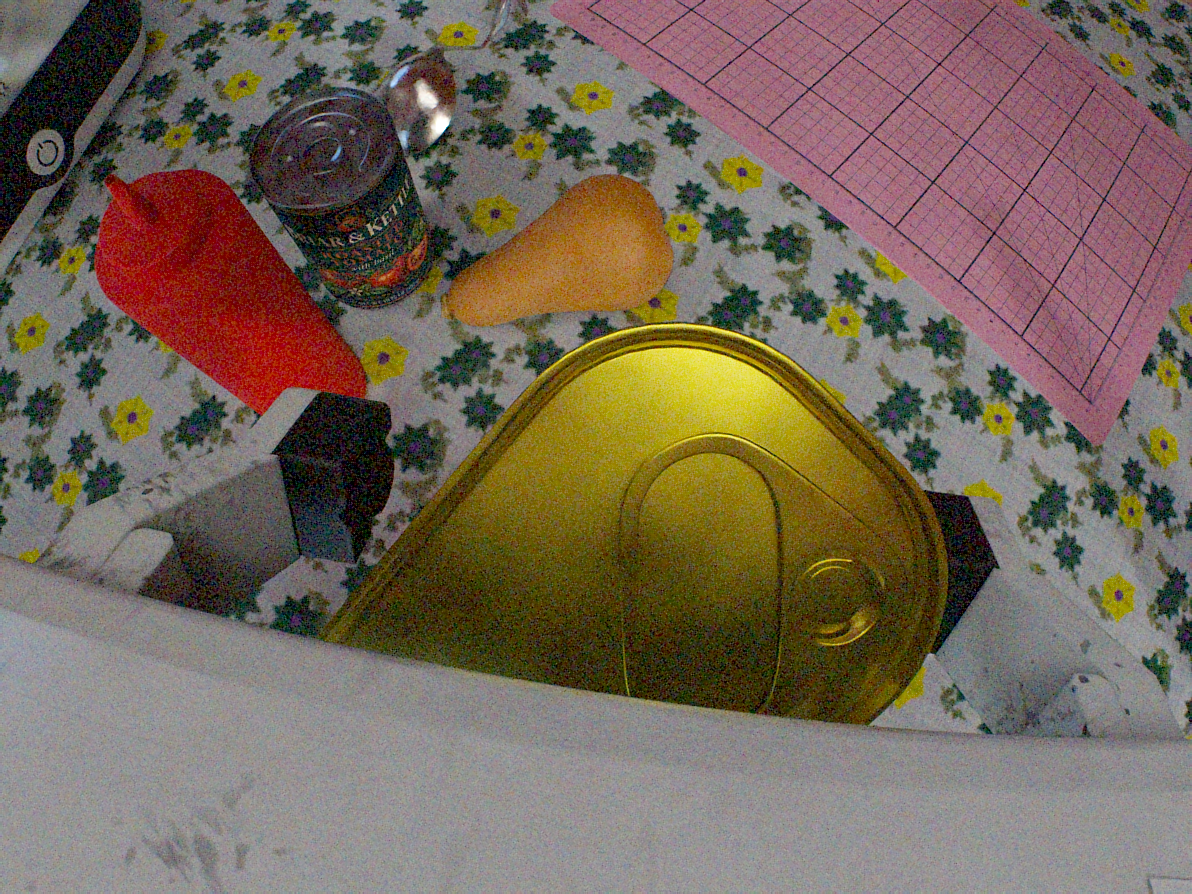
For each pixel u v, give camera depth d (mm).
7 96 313
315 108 292
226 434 351
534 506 79
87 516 68
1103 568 344
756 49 427
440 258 381
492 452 78
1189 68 456
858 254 389
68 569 62
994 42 442
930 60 432
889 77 425
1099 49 453
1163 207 410
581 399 76
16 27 301
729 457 76
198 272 203
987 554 83
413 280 361
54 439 348
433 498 76
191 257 202
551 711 50
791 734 51
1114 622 336
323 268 328
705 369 75
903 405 365
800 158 403
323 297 373
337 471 83
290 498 87
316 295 374
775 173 402
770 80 419
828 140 408
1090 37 456
